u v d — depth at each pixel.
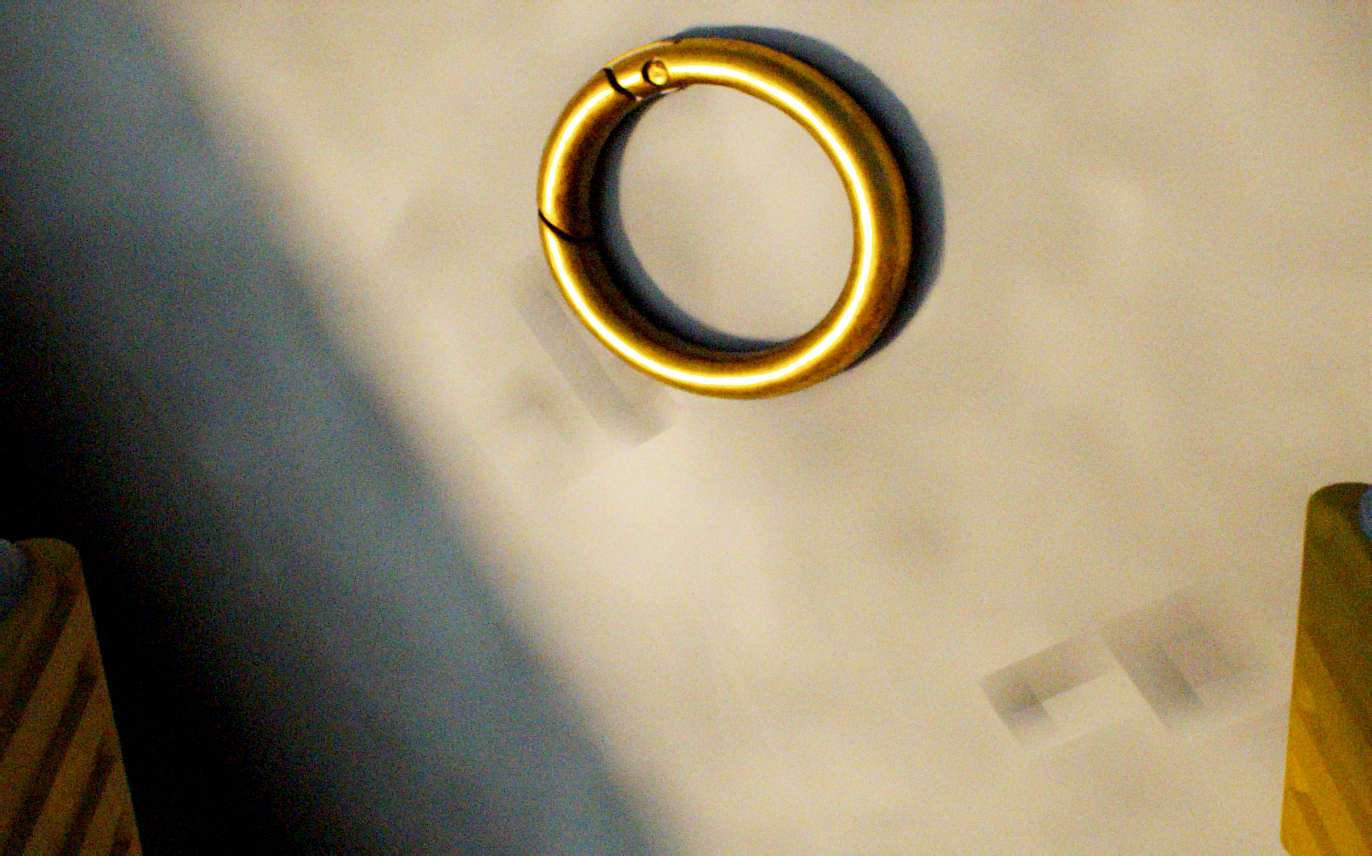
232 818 0.262
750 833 0.231
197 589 0.258
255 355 0.244
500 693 0.241
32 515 0.258
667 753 0.233
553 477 0.230
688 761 0.232
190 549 0.257
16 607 0.119
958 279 0.204
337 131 0.231
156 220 0.245
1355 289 0.187
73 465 0.261
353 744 0.253
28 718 0.115
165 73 0.239
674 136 0.213
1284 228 0.189
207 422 0.250
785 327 0.213
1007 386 0.204
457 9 0.220
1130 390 0.199
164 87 0.240
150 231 0.246
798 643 0.222
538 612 0.236
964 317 0.204
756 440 0.218
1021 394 0.204
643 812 0.237
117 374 0.254
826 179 0.207
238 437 0.249
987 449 0.207
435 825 0.251
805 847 0.229
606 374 0.224
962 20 0.197
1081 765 0.212
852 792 0.224
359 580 0.246
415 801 0.251
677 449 0.223
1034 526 0.207
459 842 0.250
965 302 0.204
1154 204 0.193
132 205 0.246
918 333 0.207
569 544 0.232
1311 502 0.124
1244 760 0.204
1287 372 0.192
